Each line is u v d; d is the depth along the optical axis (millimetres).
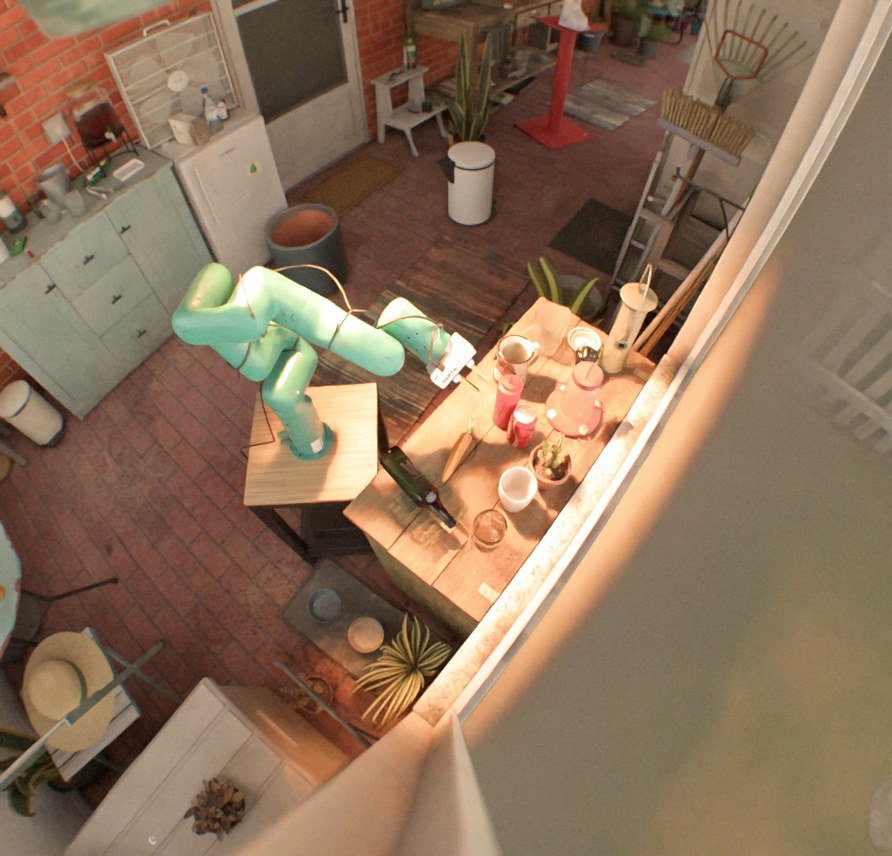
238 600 1782
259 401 1410
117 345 2136
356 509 1129
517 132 3371
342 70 2720
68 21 187
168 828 970
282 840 144
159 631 1712
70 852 897
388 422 2150
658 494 566
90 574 1811
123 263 1928
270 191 2337
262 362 1006
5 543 1155
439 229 2787
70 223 1651
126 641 1682
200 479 2032
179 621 1733
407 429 2132
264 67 2296
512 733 395
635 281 1789
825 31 1009
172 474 2044
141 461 2075
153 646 1679
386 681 1448
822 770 1376
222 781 1046
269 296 819
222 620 1742
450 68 3453
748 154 1499
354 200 2932
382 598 1779
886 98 340
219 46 1785
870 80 495
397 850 205
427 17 2715
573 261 2650
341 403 1402
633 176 3102
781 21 1079
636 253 2195
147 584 1800
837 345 218
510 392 1091
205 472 2048
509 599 996
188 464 2067
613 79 3969
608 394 1273
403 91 3243
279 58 2328
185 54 1706
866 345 177
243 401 2226
